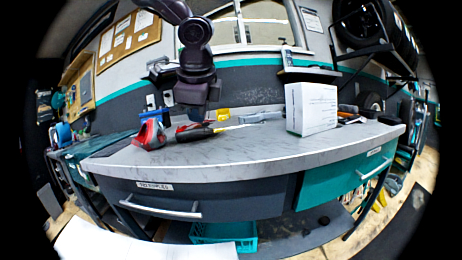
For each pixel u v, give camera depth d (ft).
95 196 2.484
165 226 2.744
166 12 0.337
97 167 0.691
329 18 1.793
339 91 2.278
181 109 0.687
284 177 0.735
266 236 1.869
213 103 2.539
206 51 0.514
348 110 1.260
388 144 0.676
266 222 2.219
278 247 1.562
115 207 0.980
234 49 2.176
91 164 0.690
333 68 2.225
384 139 0.586
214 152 0.800
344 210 1.770
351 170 0.738
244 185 0.751
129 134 1.874
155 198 0.813
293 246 1.490
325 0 1.572
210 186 0.757
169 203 0.818
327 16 1.781
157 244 0.507
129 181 0.784
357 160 0.713
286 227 1.967
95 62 2.118
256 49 2.165
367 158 0.712
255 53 2.252
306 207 0.824
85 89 2.239
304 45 2.215
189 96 0.609
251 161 0.633
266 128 1.244
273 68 2.325
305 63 2.254
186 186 0.763
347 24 1.416
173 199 0.803
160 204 0.829
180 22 0.389
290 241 1.617
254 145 0.840
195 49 0.489
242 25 2.178
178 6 0.328
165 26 2.040
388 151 0.700
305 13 1.846
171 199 0.804
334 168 0.725
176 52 2.328
